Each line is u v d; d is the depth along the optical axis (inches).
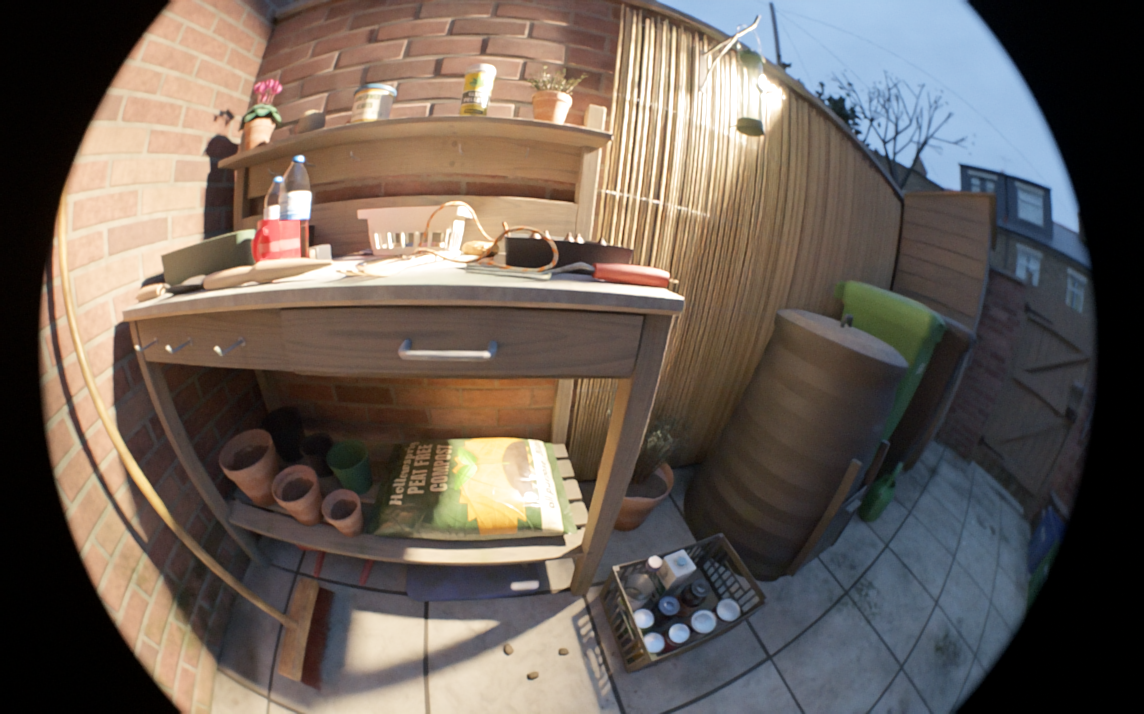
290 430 24.36
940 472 36.79
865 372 19.91
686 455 49.30
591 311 13.99
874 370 19.07
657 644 18.43
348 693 9.78
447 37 18.54
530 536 24.00
